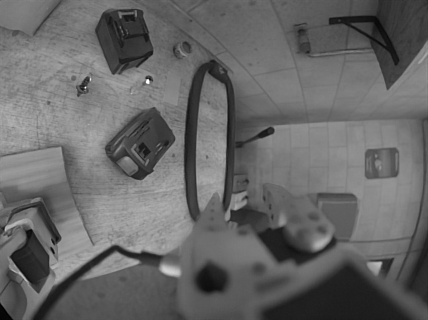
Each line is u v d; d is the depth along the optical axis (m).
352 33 0.261
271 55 0.455
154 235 0.256
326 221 0.051
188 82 0.366
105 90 0.190
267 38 0.373
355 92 0.604
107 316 0.346
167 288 0.900
